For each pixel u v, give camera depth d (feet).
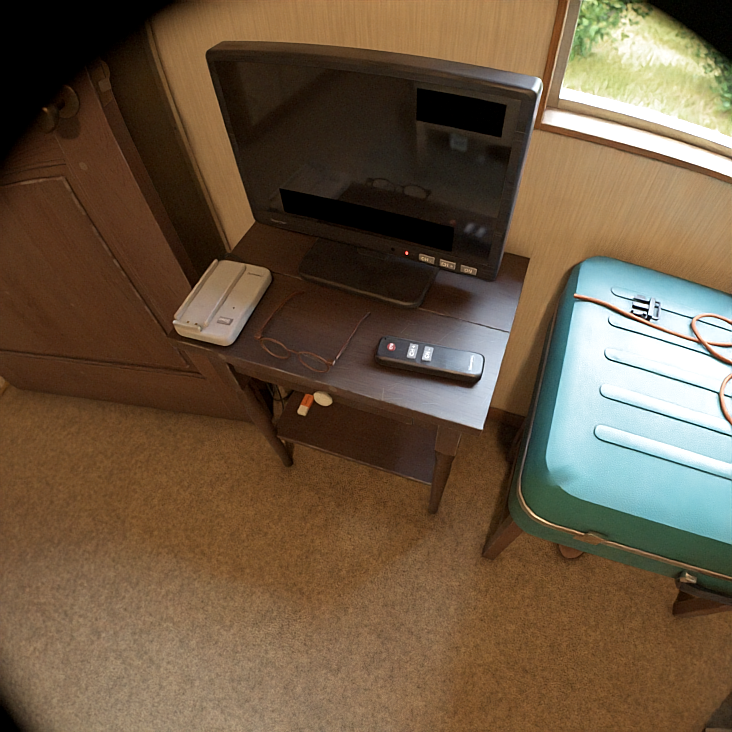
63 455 4.124
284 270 2.507
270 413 4.258
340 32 1.809
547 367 2.169
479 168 1.738
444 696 3.240
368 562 3.714
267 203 2.304
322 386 2.173
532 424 2.077
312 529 3.839
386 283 2.393
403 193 1.973
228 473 4.074
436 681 3.291
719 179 1.818
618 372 1.862
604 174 2.035
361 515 3.905
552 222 2.371
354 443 3.514
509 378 3.745
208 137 2.537
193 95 2.290
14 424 4.281
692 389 1.829
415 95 1.559
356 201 2.103
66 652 3.272
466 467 4.138
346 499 3.973
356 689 3.254
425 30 1.712
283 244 2.614
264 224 2.707
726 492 1.606
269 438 3.506
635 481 1.626
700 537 1.564
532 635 3.454
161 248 2.335
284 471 4.092
